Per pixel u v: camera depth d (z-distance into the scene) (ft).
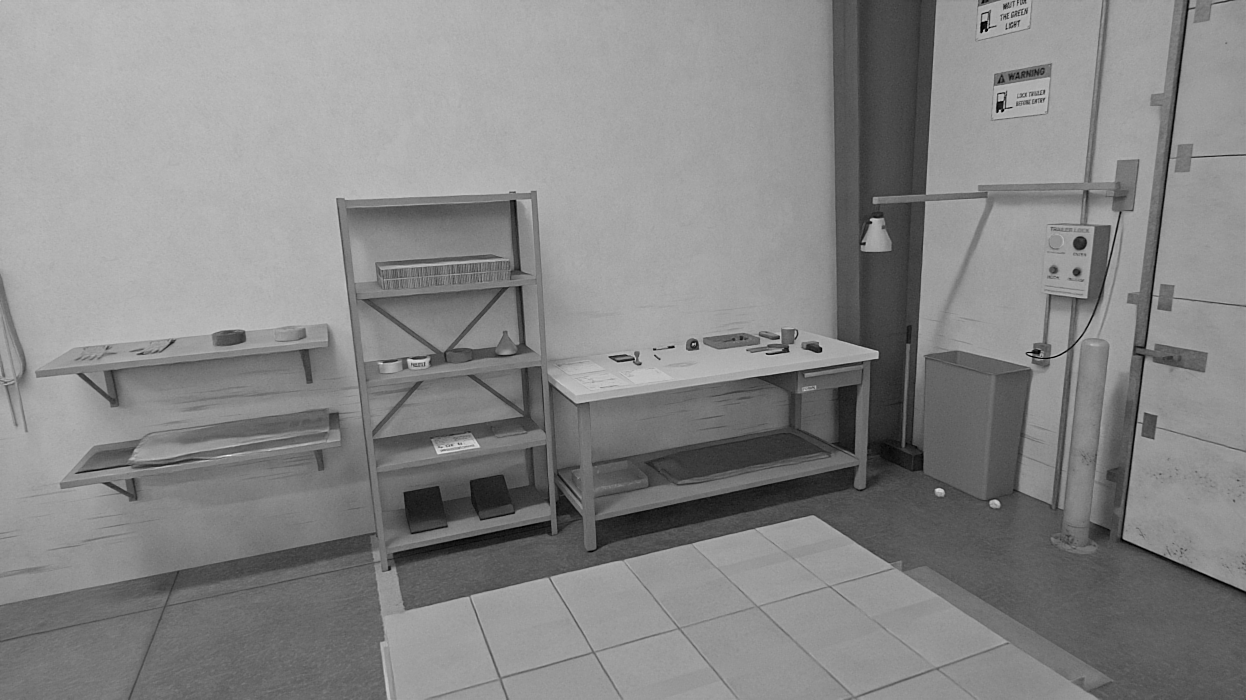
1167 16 10.649
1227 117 9.877
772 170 14.962
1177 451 10.971
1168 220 10.717
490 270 11.683
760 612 5.385
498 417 13.772
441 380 13.232
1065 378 12.671
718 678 4.683
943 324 15.256
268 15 11.162
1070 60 12.074
